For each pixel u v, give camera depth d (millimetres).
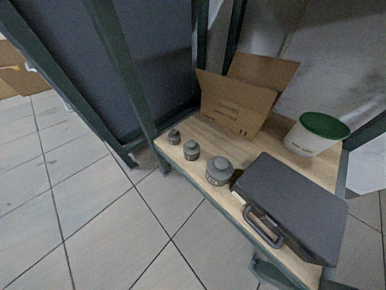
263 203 257
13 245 506
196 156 392
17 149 848
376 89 380
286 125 526
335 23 366
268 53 515
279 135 486
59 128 991
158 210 589
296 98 534
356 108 429
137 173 720
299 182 287
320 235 221
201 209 590
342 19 354
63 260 475
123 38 249
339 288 199
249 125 425
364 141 414
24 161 781
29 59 314
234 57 533
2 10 236
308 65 453
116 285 432
